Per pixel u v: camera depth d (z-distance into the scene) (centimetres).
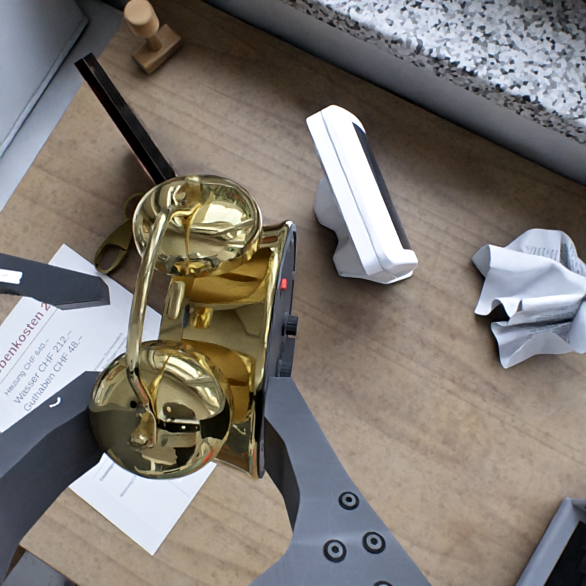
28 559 73.4
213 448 14.0
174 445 13.6
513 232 49.2
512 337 45.9
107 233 51.7
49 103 67.3
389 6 41.3
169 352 13.8
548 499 45.6
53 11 61.9
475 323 48.2
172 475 14.1
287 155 51.7
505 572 45.0
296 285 49.7
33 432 13.4
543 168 49.9
